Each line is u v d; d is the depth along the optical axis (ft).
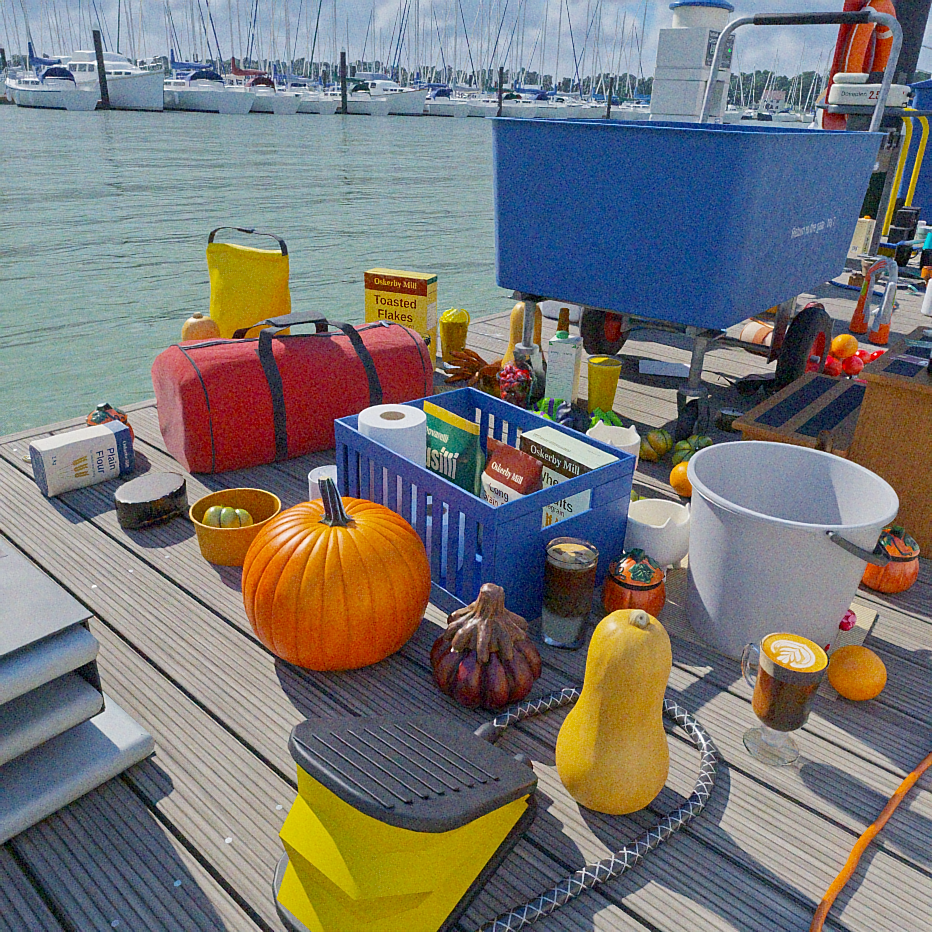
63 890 2.531
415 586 3.478
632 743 2.706
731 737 3.275
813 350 6.989
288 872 2.466
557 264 5.784
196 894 2.539
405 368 5.835
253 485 5.208
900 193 19.193
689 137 4.878
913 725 3.378
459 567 4.306
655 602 3.843
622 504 4.143
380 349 5.772
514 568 3.718
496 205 5.947
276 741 3.162
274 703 3.359
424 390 5.979
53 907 2.546
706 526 3.606
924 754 3.225
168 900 2.516
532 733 3.265
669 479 5.544
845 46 14.276
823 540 3.302
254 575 3.384
